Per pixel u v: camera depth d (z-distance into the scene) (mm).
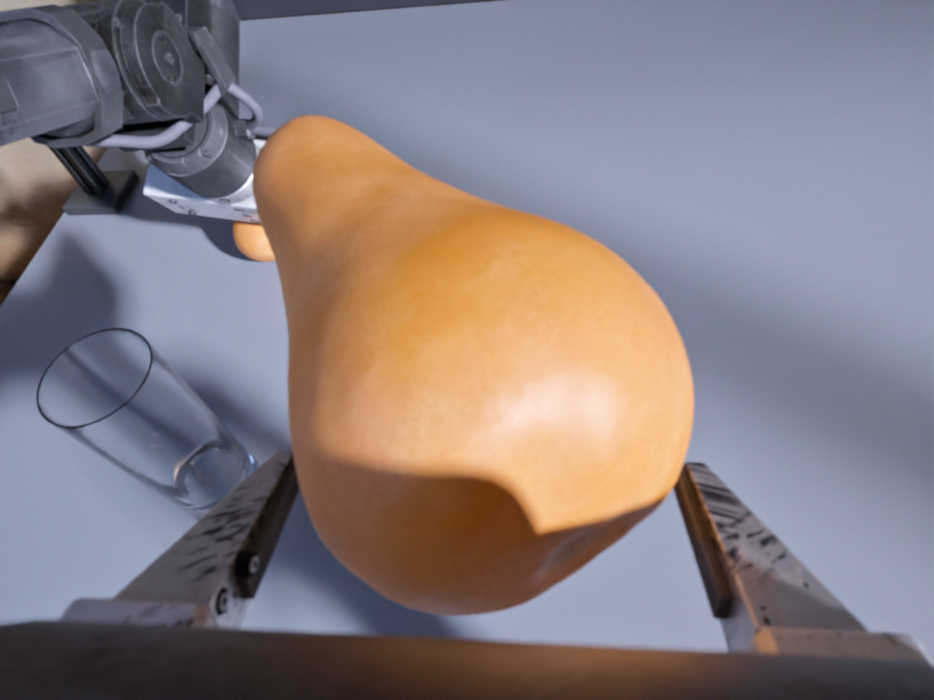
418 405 75
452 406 74
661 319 88
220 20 395
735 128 601
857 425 415
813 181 548
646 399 81
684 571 377
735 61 662
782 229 521
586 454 78
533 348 76
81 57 275
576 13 760
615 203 564
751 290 489
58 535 446
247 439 472
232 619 90
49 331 566
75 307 579
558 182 590
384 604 389
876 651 73
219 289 568
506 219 91
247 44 824
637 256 525
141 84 306
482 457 75
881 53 638
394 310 81
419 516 77
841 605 81
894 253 492
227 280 573
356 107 706
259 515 100
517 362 76
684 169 578
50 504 462
